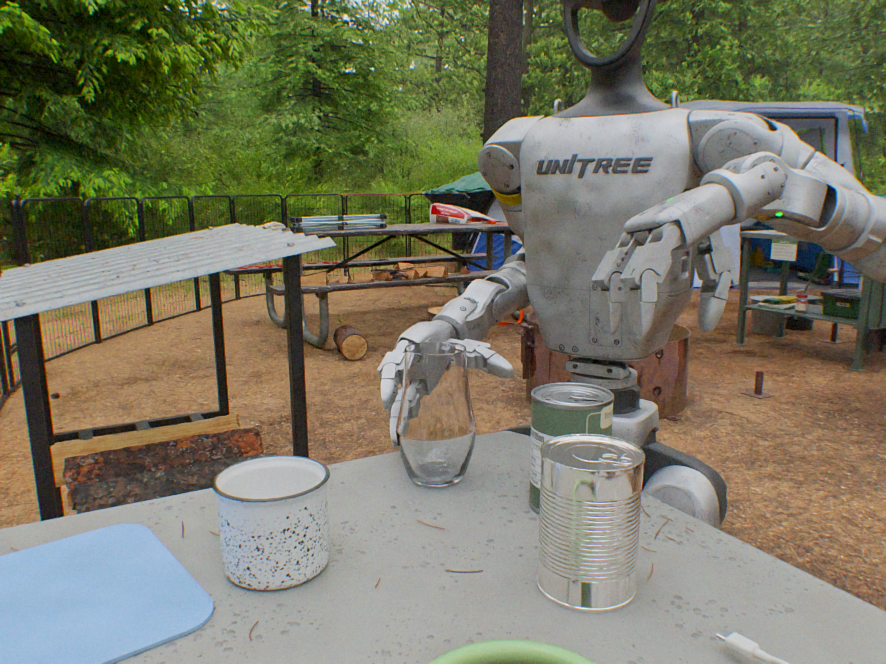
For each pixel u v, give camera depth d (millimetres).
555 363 3313
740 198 638
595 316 841
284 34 12529
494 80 11819
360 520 660
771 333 5134
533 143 858
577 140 818
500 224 5790
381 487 733
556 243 847
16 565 573
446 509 682
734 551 599
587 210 809
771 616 506
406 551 603
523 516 667
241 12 9378
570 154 820
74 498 1294
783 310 4565
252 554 532
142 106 9891
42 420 1086
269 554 532
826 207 687
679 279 815
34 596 529
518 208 965
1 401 3505
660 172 773
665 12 17950
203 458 1408
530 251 882
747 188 638
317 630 495
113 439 1466
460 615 512
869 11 17778
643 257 608
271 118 11040
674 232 610
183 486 1280
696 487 823
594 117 816
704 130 767
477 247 7714
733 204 641
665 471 855
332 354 4591
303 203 11487
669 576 561
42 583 547
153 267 1261
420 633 491
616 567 509
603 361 891
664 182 774
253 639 485
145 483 1260
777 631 489
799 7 19335
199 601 523
